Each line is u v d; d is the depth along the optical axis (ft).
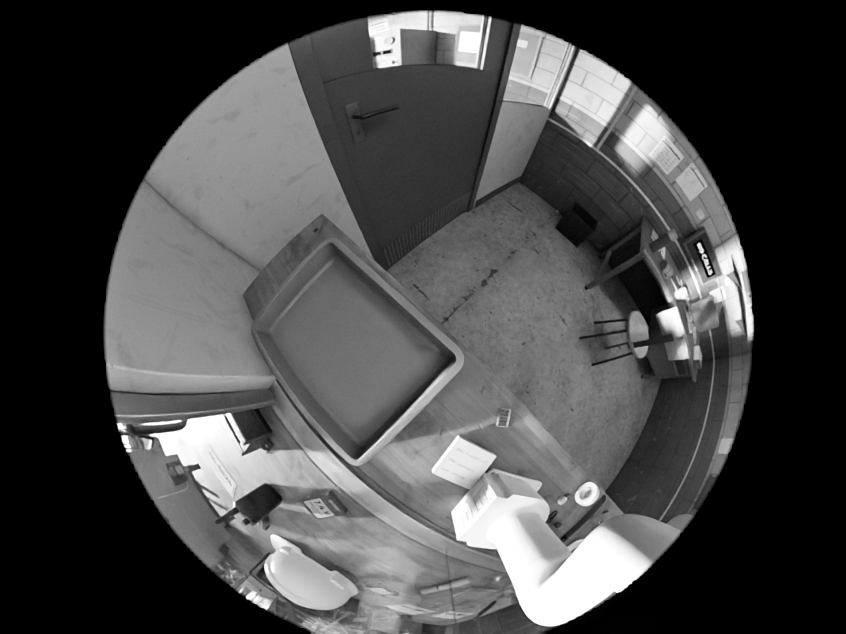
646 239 2.054
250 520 0.384
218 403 0.454
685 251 1.505
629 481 2.531
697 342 1.663
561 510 0.761
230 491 0.674
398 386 0.922
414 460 0.862
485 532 0.561
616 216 3.178
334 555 0.652
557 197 4.475
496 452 0.873
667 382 3.417
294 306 0.989
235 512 0.352
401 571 0.646
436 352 0.956
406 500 0.810
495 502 0.601
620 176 2.126
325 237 1.094
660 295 3.152
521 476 0.839
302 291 1.002
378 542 0.723
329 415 0.870
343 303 0.995
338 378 0.921
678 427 1.884
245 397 0.643
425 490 0.826
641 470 2.391
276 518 0.691
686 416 1.732
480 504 0.649
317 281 1.019
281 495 0.755
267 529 0.587
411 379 0.930
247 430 0.670
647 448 2.762
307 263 0.908
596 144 1.938
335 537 0.709
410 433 0.891
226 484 0.686
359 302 0.997
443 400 0.925
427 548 0.721
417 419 0.905
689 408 1.738
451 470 0.818
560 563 0.197
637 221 2.624
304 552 0.619
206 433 0.778
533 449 0.872
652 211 1.944
